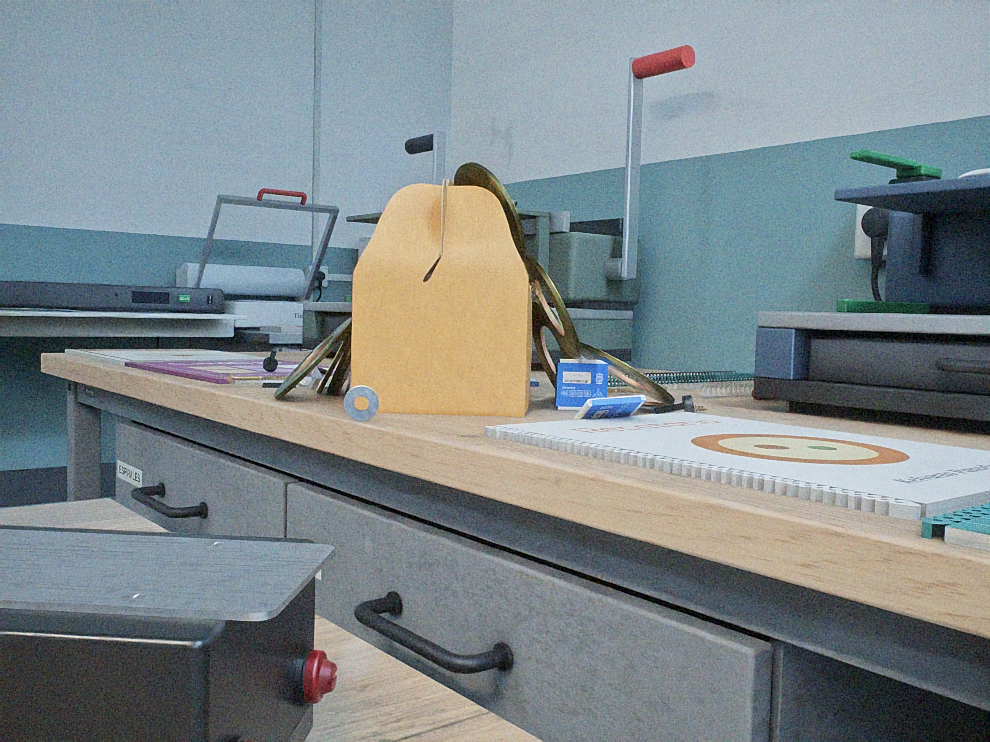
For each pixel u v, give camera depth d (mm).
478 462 571
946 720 564
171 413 1092
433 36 3968
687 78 1403
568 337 775
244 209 3505
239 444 940
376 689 404
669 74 1431
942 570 348
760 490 454
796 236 1262
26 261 3059
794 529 398
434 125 4002
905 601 360
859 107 1187
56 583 283
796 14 1256
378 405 687
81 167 3143
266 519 863
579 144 1588
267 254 3574
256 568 305
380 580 706
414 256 741
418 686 409
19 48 3004
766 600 451
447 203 762
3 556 311
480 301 739
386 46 3832
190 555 319
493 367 741
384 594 702
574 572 742
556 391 798
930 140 1116
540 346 907
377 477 732
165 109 3301
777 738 456
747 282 1326
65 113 3101
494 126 1769
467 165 777
